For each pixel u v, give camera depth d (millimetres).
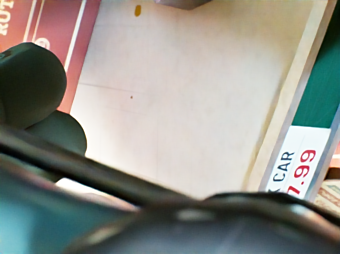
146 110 238
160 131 231
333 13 178
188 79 220
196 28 217
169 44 229
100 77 266
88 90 273
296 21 181
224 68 205
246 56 197
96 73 269
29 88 108
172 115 226
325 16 173
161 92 232
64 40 265
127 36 251
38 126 127
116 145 254
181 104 222
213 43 210
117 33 257
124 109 250
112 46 260
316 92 189
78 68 276
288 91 182
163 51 232
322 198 531
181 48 223
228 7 205
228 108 203
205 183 210
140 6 245
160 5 235
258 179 190
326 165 207
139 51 244
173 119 225
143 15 243
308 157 201
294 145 193
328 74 189
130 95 247
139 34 244
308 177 206
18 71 107
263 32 192
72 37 267
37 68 110
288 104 181
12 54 112
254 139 193
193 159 215
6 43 250
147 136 237
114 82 257
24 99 107
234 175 199
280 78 186
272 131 186
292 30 183
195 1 211
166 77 230
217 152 206
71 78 276
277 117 185
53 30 260
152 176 234
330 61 187
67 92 278
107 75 261
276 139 185
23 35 253
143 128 239
